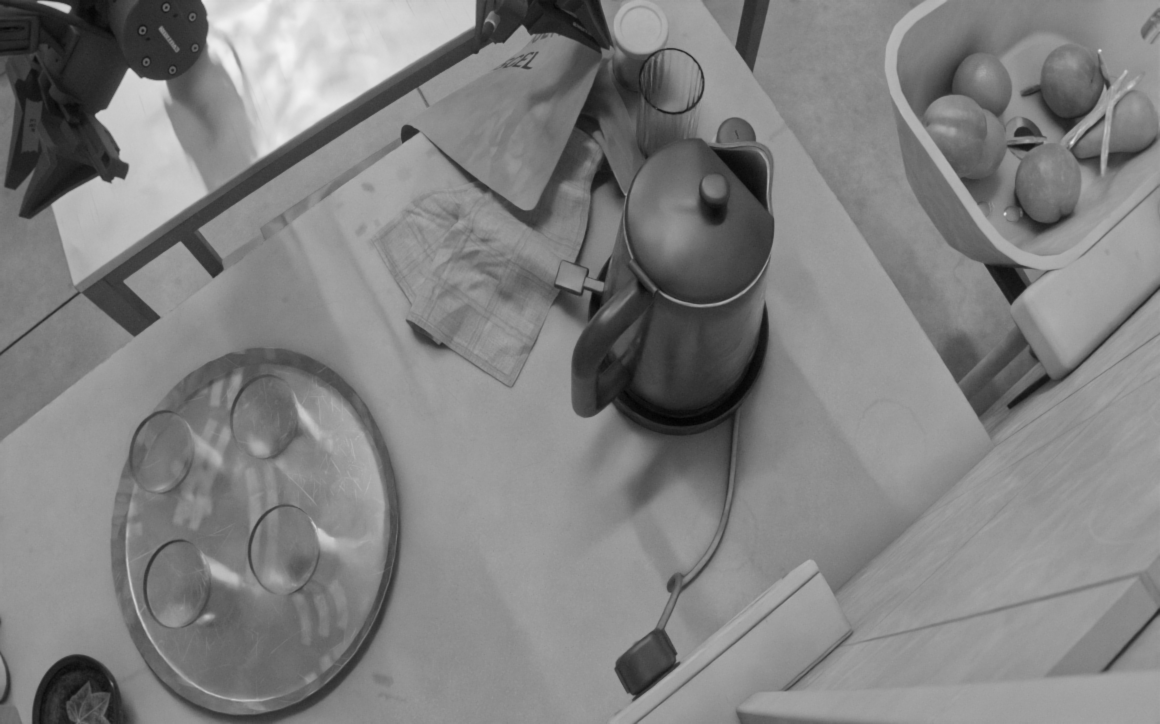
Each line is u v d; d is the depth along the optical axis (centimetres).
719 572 80.3
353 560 80.4
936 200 98.4
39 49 58.8
